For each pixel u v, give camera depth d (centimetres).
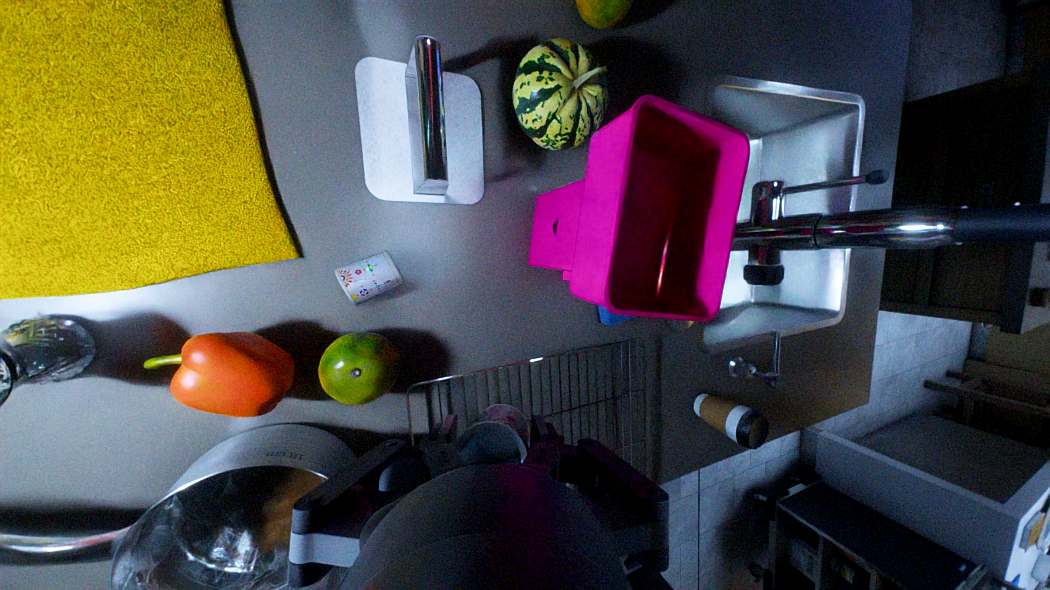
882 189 79.1
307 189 36.8
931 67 243.8
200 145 32.9
